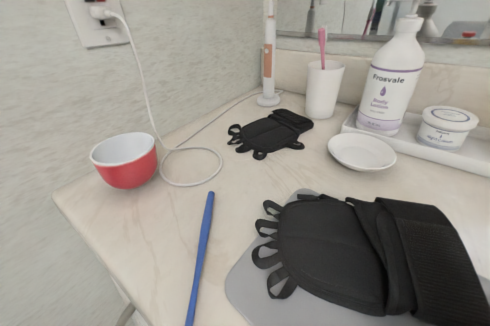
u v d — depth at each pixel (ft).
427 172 1.177
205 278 0.778
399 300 0.649
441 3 1.376
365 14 1.603
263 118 1.656
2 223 1.067
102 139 1.277
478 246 0.860
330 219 0.877
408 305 0.646
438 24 1.417
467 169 1.162
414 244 0.726
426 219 0.787
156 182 1.172
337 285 0.706
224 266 0.807
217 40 1.722
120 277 0.811
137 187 1.105
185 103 1.645
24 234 1.141
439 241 0.729
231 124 1.656
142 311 0.746
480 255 0.833
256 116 1.749
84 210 1.045
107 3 1.114
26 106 1.012
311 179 1.151
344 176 1.164
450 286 0.655
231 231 0.918
